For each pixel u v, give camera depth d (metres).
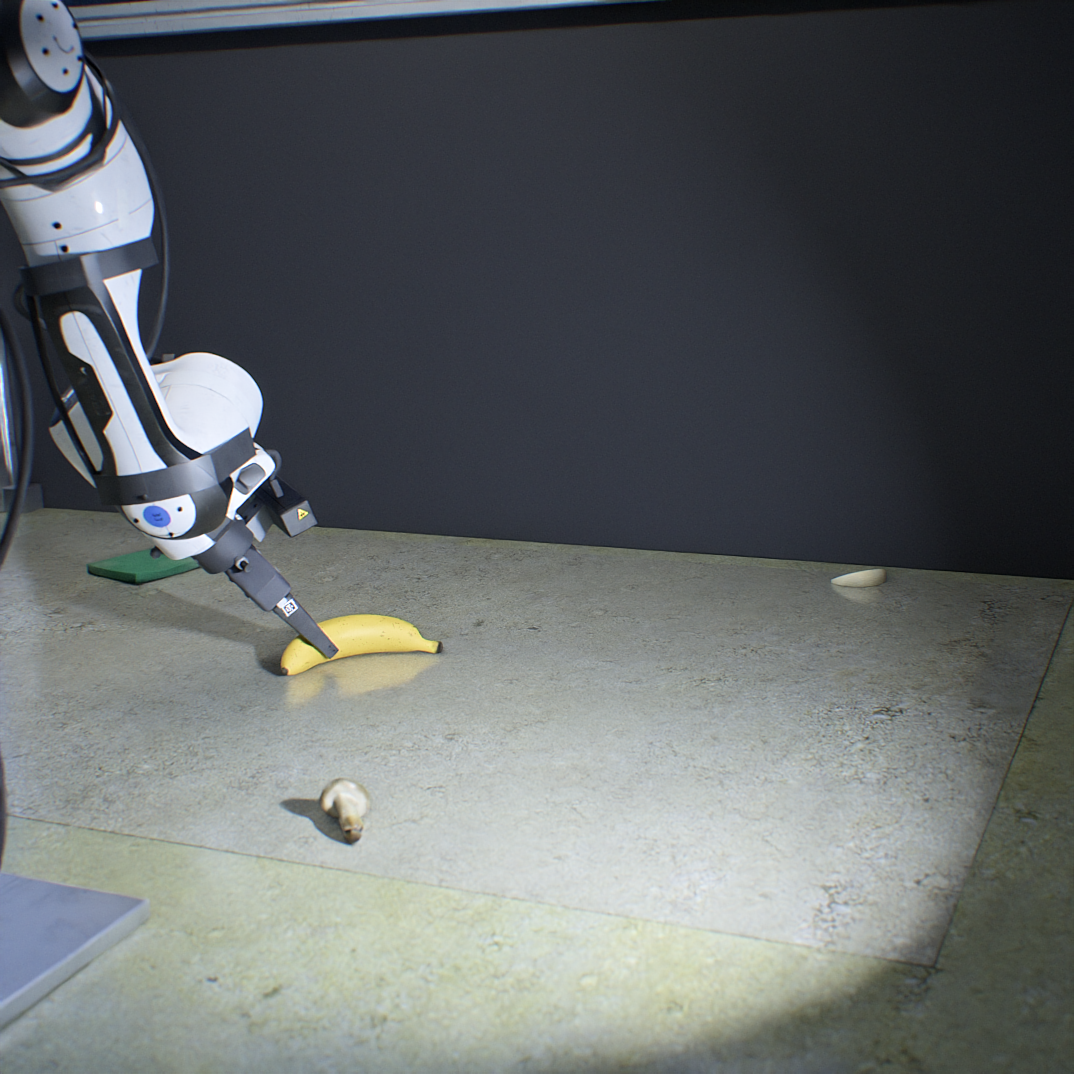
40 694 1.556
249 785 1.319
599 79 1.882
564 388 1.990
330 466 2.148
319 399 2.131
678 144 1.863
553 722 1.432
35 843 1.228
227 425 1.378
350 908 1.107
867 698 1.460
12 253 2.273
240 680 1.574
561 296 1.963
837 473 1.879
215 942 1.067
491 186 1.966
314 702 1.505
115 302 1.260
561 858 1.167
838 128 1.788
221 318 2.161
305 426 2.149
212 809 1.275
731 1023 0.948
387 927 1.078
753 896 1.099
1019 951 1.016
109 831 1.242
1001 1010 0.951
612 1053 0.923
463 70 1.945
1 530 2.228
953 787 1.262
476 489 2.070
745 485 1.927
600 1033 0.943
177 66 2.099
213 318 2.166
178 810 1.276
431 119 1.976
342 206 2.052
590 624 1.706
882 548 1.879
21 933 1.058
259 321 2.139
